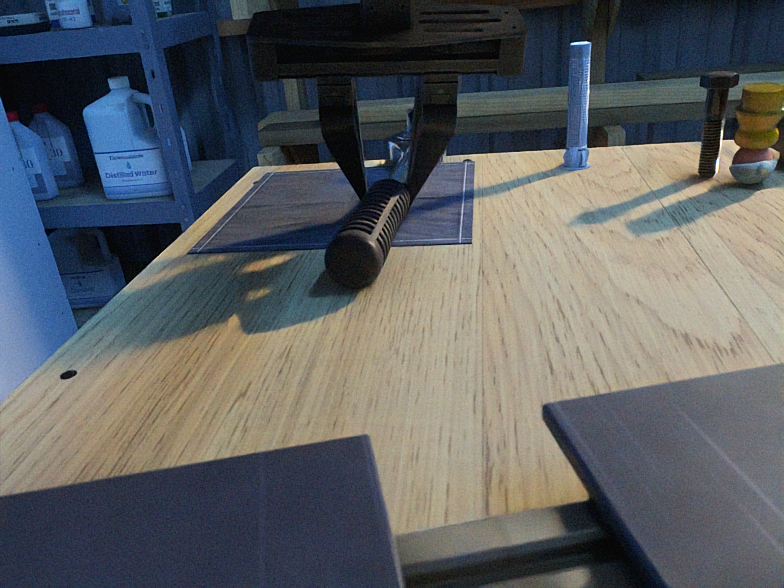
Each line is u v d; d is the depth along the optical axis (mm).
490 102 1524
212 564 142
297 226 434
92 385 283
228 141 1970
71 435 252
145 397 270
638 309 297
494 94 1560
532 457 217
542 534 148
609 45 1862
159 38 1502
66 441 249
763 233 357
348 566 138
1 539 154
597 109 1495
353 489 158
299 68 365
